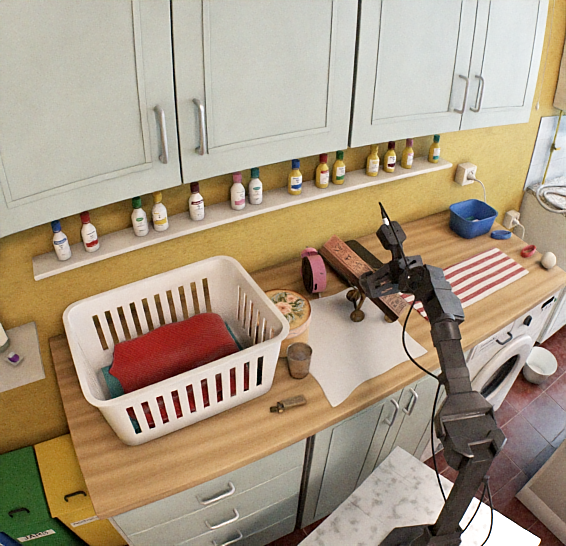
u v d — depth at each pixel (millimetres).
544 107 1921
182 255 1376
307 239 1604
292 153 975
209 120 833
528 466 1849
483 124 1244
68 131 706
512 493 1744
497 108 1233
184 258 1386
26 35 571
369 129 1042
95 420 1060
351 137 1031
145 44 689
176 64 738
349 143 1044
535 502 1620
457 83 1097
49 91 648
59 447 1424
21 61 592
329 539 897
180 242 1347
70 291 1237
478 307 1427
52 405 1424
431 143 1650
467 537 875
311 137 975
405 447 1611
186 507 1055
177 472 964
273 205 1328
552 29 1638
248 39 775
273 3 753
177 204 1270
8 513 1157
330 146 1015
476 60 1083
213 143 868
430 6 914
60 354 1227
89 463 959
